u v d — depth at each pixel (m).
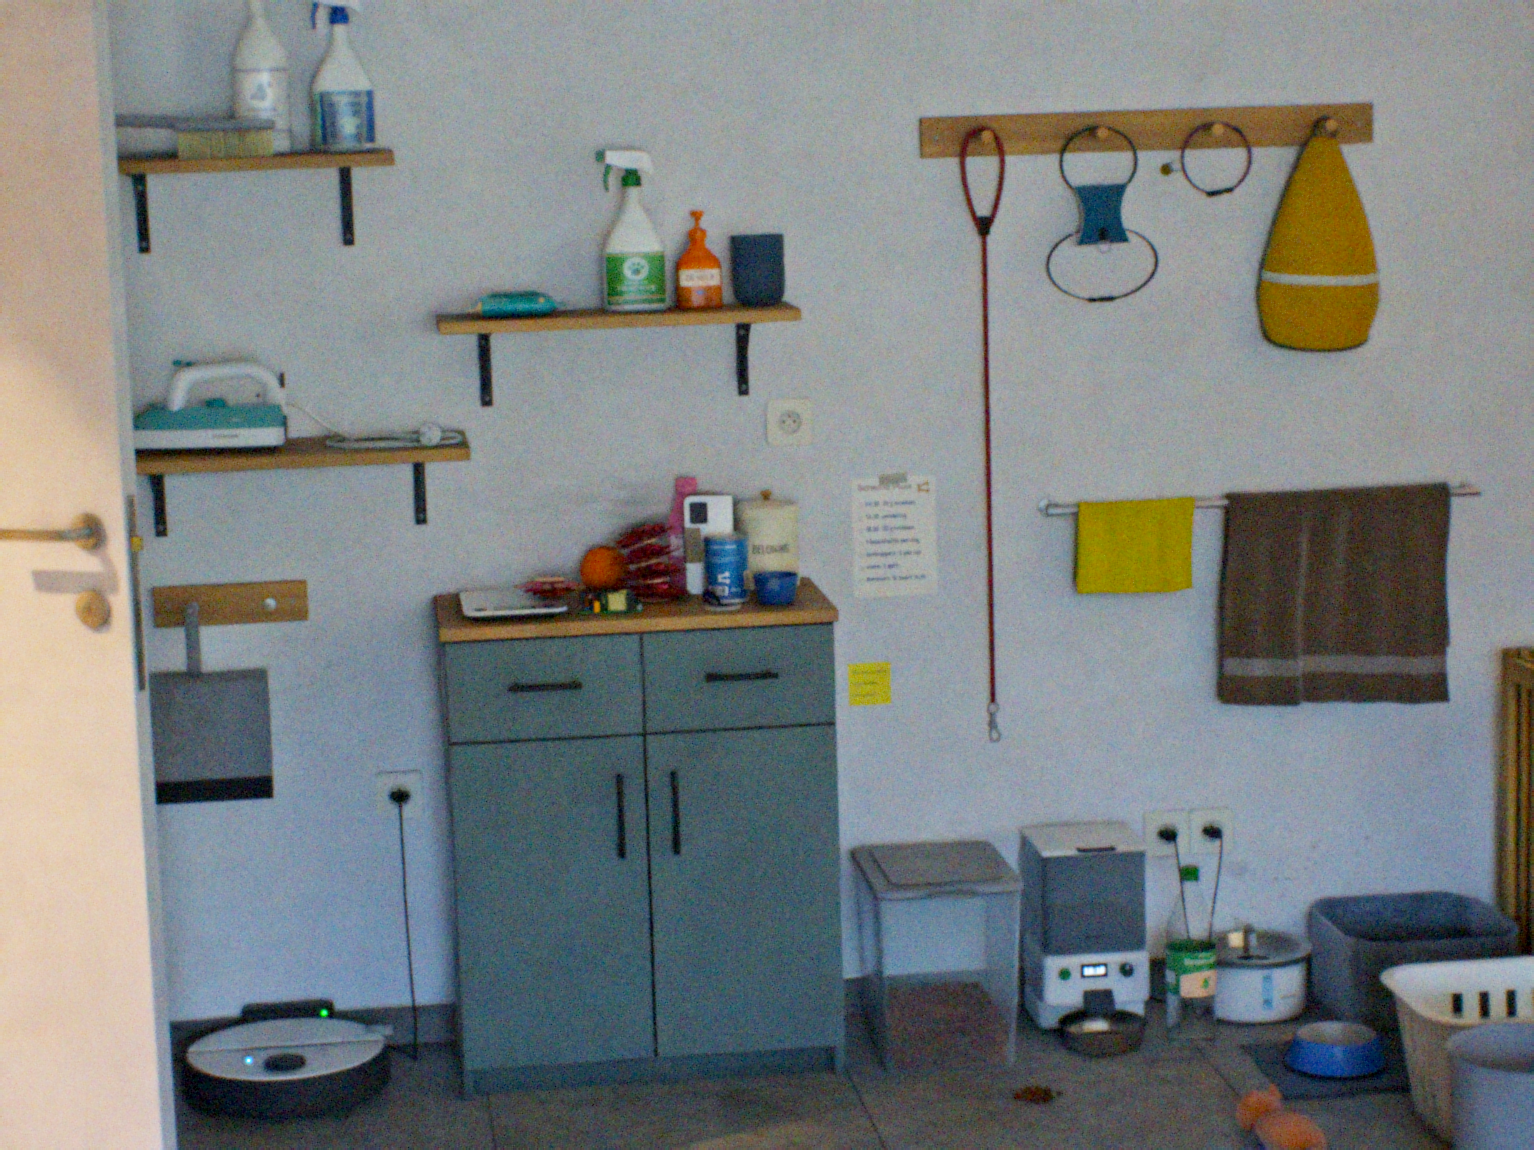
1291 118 5.680
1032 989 5.771
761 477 5.678
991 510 5.682
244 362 5.378
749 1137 5.208
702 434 5.653
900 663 5.761
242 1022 5.639
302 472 5.576
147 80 5.443
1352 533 5.760
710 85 5.562
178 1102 5.469
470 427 5.600
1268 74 5.682
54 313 4.544
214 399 5.388
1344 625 5.790
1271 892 5.915
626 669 5.333
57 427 4.572
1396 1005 5.215
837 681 5.752
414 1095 5.469
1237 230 5.717
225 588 5.572
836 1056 5.502
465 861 5.349
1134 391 5.739
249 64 5.333
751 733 5.376
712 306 5.487
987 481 5.673
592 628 5.311
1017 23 5.612
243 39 5.340
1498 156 5.756
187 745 5.545
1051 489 5.747
